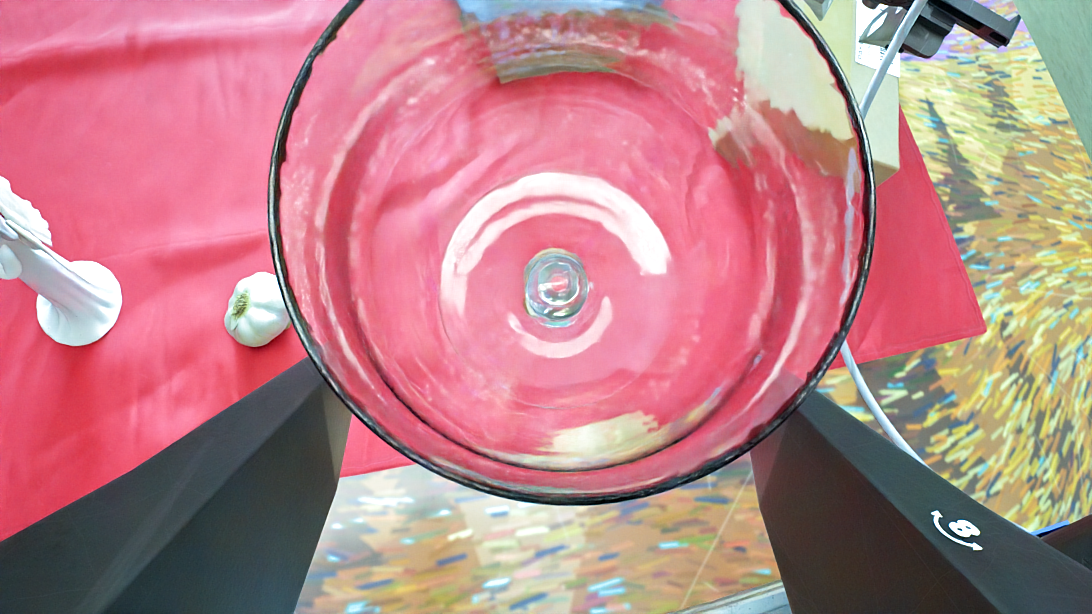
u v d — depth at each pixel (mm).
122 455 410
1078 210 620
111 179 464
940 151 607
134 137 476
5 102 465
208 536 59
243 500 65
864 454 74
